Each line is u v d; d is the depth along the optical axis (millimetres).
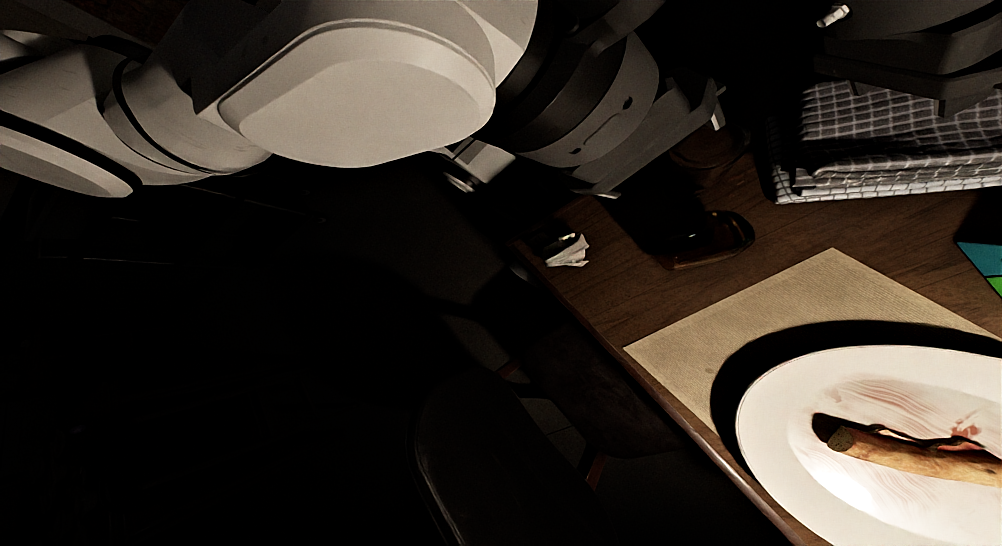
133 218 1714
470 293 1342
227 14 116
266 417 1255
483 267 1332
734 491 846
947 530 241
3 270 1657
